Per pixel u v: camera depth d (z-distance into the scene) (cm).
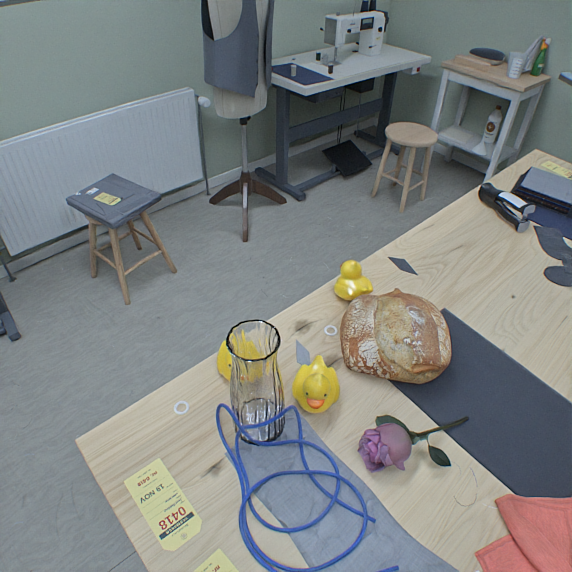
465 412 66.9
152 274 223.5
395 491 57.8
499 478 58.7
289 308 83.8
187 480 58.7
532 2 234.8
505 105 277.0
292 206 272.0
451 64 250.9
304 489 58.0
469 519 54.7
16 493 138.5
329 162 316.9
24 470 144.8
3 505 135.2
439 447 62.6
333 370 68.2
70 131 196.0
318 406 62.4
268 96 278.6
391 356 67.6
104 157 215.1
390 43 322.0
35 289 213.9
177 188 270.5
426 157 259.2
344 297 82.3
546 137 265.5
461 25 273.9
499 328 80.3
